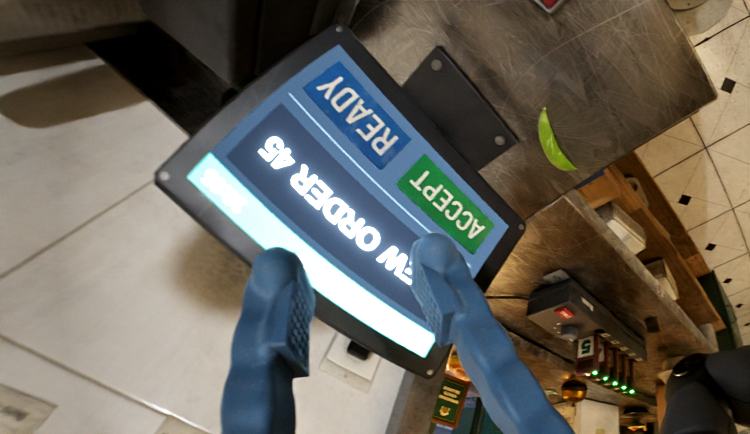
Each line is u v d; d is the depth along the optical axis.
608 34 0.214
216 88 0.198
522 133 0.292
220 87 0.198
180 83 0.167
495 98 0.264
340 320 0.144
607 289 0.487
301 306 0.071
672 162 1.274
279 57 0.148
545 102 0.266
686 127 1.140
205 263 0.192
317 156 0.130
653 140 1.203
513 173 0.330
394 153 0.169
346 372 0.322
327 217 0.138
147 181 0.133
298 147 0.120
